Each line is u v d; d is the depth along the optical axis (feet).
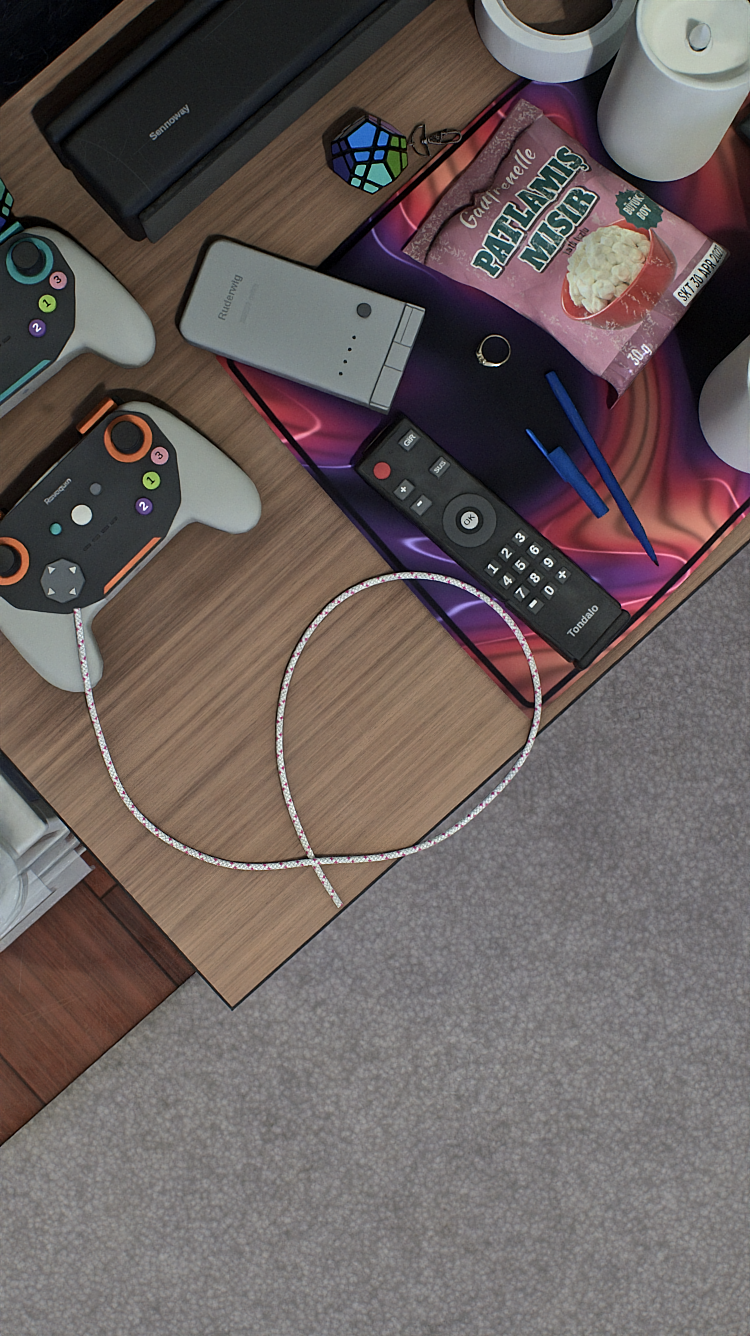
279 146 3.322
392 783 3.276
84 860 5.593
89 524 3.160
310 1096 5.541
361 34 3.146
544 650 3.274
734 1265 5.518
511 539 3.211
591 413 3.293
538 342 3.299
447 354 3.296
